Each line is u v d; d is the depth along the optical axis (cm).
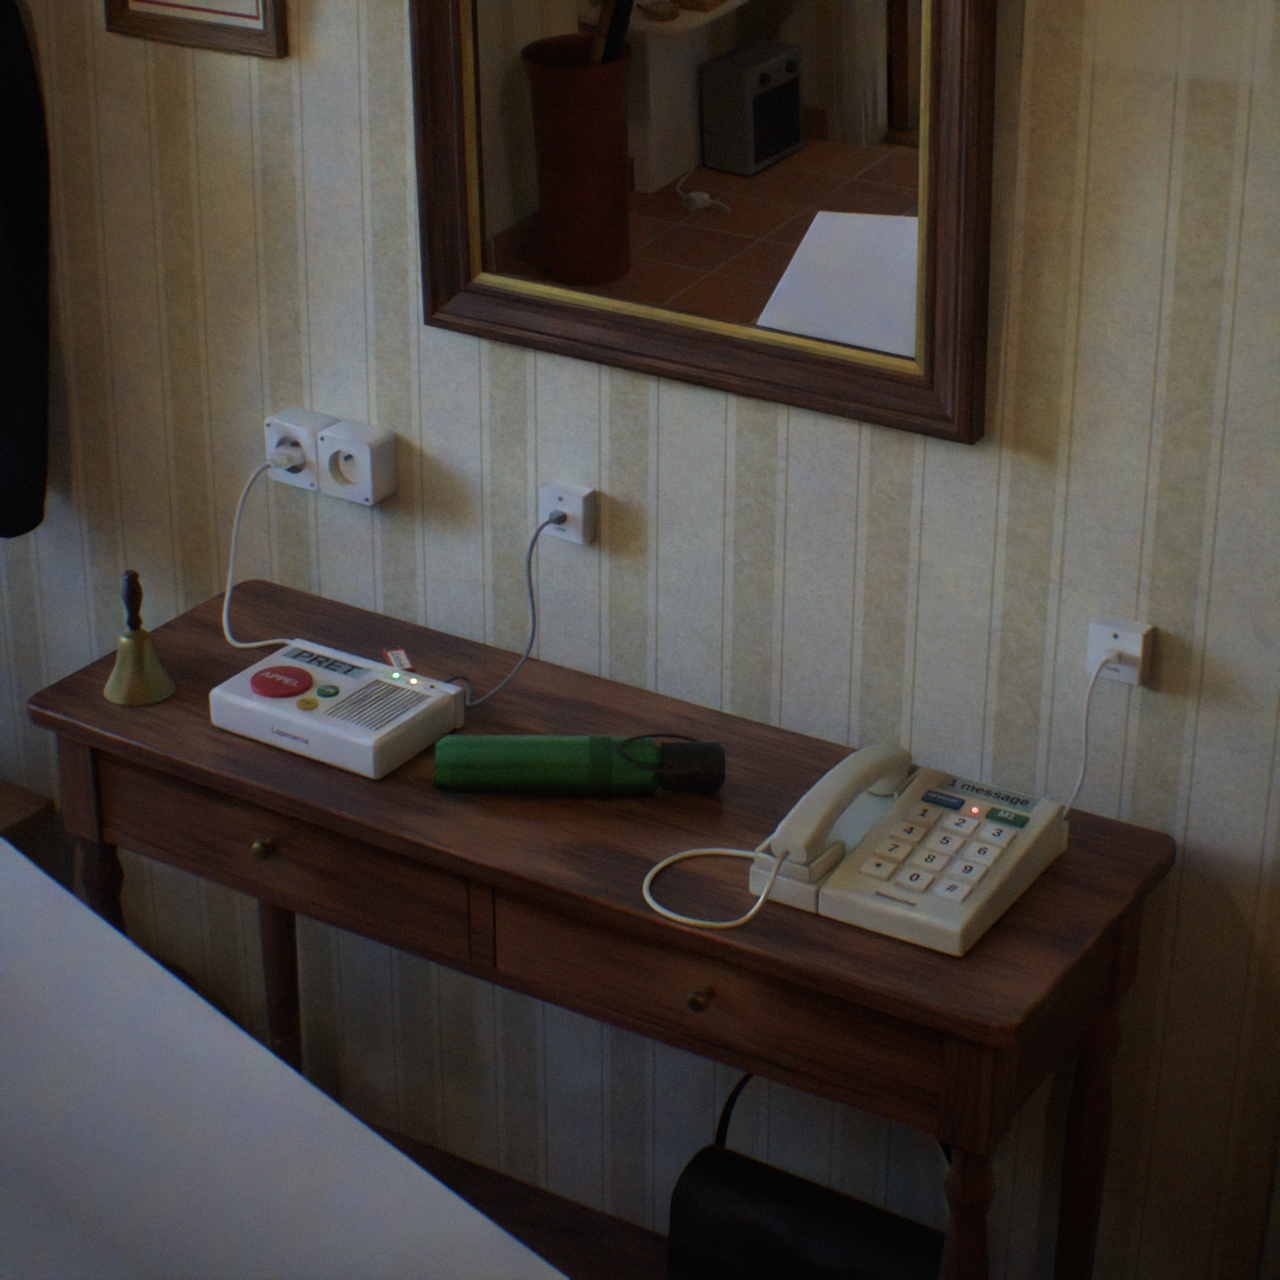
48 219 278.0
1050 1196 250.7
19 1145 177.6
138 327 276.5
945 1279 214.6
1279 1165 235.2
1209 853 230.9
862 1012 210.7
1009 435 228.8
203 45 258.8
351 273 259.8
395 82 250.4
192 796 242.4
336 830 230.2
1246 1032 234.3
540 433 254.0
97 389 282.3
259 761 237.5
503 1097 283.5
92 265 277.3
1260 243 212.1
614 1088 274.8
